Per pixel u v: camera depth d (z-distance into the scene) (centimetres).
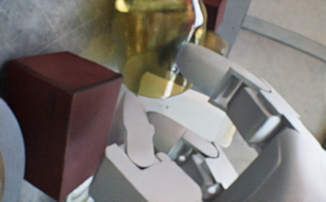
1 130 8.9
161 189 8.6
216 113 30.6
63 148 12.9
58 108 12.3
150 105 34.8
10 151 9.8
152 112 18.2
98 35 20.5
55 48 16.3
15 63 12.7
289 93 55.0
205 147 17.0
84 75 14.2
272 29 49.8
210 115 31.1
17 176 10.8
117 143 10.4
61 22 15.8
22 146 10.4
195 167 15.8
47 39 15.3
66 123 12.4
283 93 55.3
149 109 35.3
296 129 11.3
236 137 58.4
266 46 56.2
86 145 14.9
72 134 13.0
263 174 9.5
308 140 10.1
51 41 15.7
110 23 21.4
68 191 15.0
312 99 53.5
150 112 18.2
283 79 55.3
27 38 13.7
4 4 11.2
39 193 21.1
